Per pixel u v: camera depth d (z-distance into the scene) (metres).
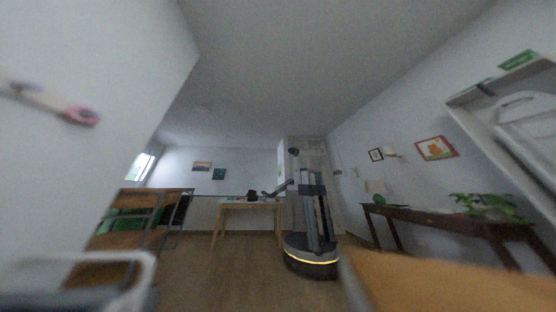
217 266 1.213
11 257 0.331
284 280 1.044
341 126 2.447
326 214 1.465
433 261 0.310
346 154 2.255
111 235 1.020
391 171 1.457
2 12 0.302
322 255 1.103
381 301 0.197
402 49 1.134
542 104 0.648
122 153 0.579
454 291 0.219
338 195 2.418
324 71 1.359
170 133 3.027
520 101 0.706
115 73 0.535
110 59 0.515
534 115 0.651
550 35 0.673
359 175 1.897
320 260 1.087
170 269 1.158
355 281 0.260
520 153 0.676
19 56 0.326
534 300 0.203
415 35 1.030
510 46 0.783
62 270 0.419
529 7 0.732
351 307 0.275
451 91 1.021
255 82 1.517
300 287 0.973
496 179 0.804
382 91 1.623
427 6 0.866
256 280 1.039
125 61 0.570
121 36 0.549
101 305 0.268
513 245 0.739
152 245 1.618
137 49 0.619
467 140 0.927
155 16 0.706
